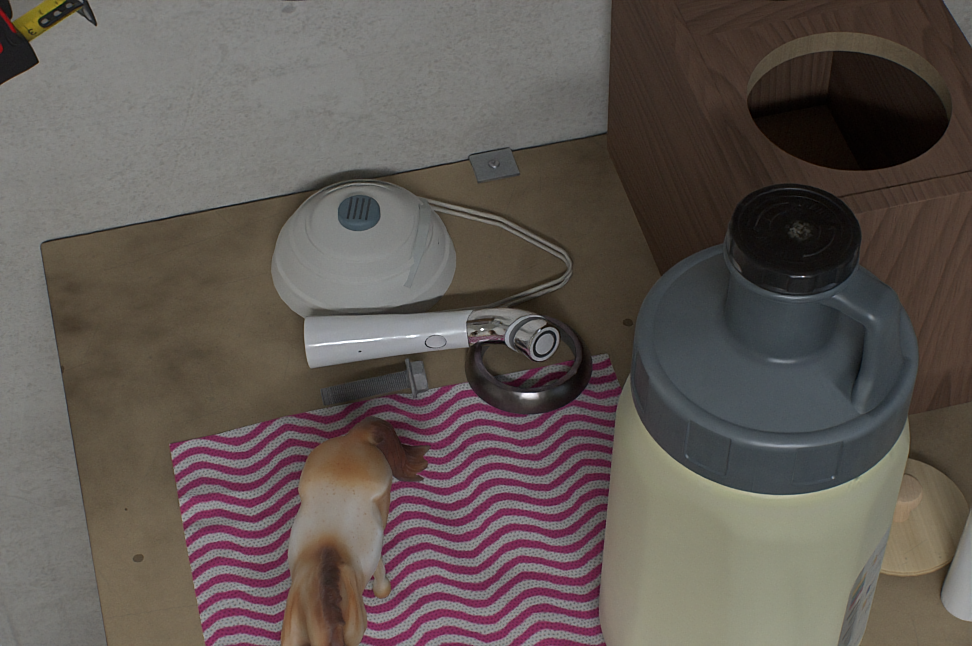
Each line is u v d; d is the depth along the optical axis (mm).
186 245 1458
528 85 1474
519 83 1470
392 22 1401
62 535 1717
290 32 1386
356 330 1360
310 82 1423
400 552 1287
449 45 1429
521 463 1328
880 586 1264
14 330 1528
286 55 1400
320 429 1350
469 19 1416
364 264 1392
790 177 1210
